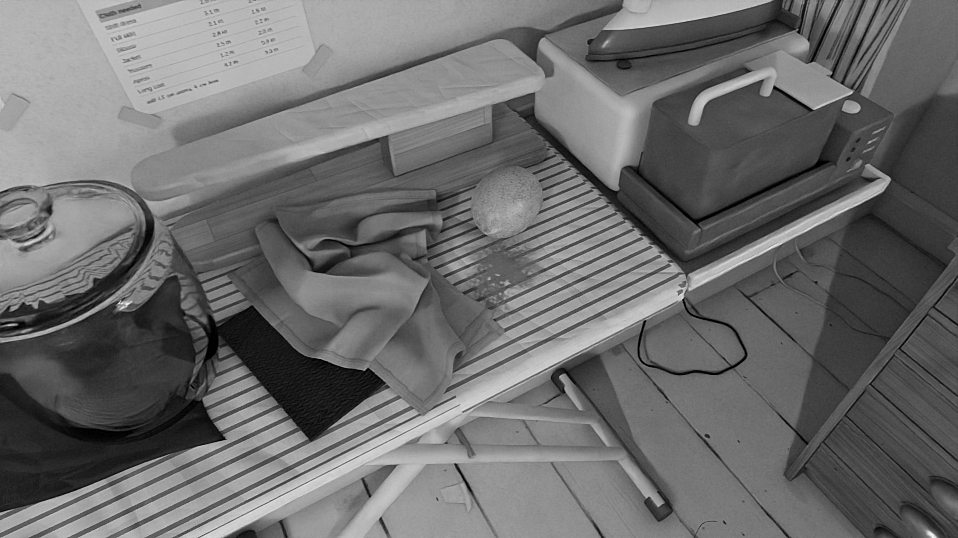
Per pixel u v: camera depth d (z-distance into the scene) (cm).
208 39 69.6
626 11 75.0
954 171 177.9
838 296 181.6
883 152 182.2
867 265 189.1
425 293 66.7
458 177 79.0
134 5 63.9
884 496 121.9
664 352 170.3
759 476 147.2
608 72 75.9
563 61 79.7
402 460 91.7
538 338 64.6
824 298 181.3
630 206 78.3
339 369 62.1
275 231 71.4
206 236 73.1
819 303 179.5
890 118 75.5
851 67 127.7
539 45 83.2
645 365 165.1
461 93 73.2
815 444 133.3
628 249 72.5
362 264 66.7
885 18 124.8
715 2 76.7
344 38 77.6
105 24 63.7
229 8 68.6
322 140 68.4
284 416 59.4
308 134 68.6
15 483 55.5
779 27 82.0
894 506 120.7
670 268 70.5
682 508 142.7
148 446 57.6
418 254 69.7
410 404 59.8
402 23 80.2
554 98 84.3
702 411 158.5
